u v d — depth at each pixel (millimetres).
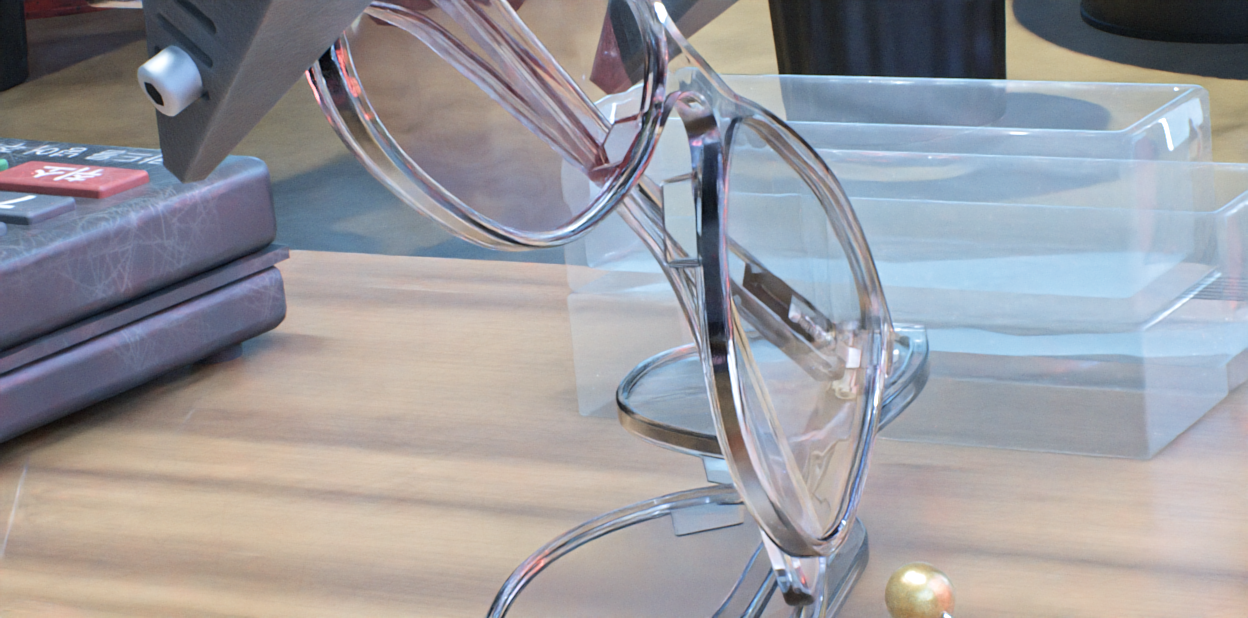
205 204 672
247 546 583
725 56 5442
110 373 656
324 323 707
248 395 665
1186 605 518
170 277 667
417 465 615
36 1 6296
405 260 747
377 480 609
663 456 607
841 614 528
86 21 6229
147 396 670
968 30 4782
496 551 569
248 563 575
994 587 533
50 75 5807
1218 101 4859
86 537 596
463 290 720
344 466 619
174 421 653
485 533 578
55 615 561
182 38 346
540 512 585
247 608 555
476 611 544
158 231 663
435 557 569
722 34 5600
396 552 574
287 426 644
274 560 576
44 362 644
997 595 530
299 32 341
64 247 645
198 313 673
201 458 631
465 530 580
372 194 4822
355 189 4859
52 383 645
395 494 601
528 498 593
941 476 583
